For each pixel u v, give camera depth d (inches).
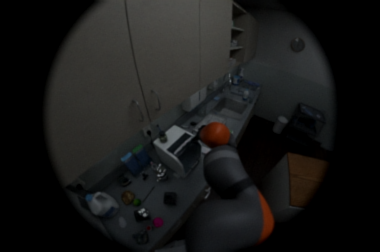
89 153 13.06
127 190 29.27
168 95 22.56
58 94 8.11
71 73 8.63
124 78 14.28
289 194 29.22
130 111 16.99
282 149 77.54
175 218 24.50
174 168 33.62
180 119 51.46
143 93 17.79
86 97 10.96
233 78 84.19
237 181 11.28
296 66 63.59
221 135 19.14
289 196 28.67
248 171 67.75
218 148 15.37
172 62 20.07
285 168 39.46
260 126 99.86
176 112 48.65
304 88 66.46
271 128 96.80
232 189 10.98
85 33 8.09
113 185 30.75
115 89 13.80
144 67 16.11
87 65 9.78
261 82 88.35
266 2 44.15
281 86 78.64
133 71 14.95
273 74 78.47
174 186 31.93
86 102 11.14
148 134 37.33
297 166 36.22
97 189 27.07
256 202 8.72
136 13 11.33
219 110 71.37
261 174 64.70
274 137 88.10
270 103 91.82
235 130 49.43
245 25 45.62
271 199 39.83
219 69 36.33
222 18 26.70
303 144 71.32
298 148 75.62
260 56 77.92
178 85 23.79
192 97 44.53
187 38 20.38
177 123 50.72
